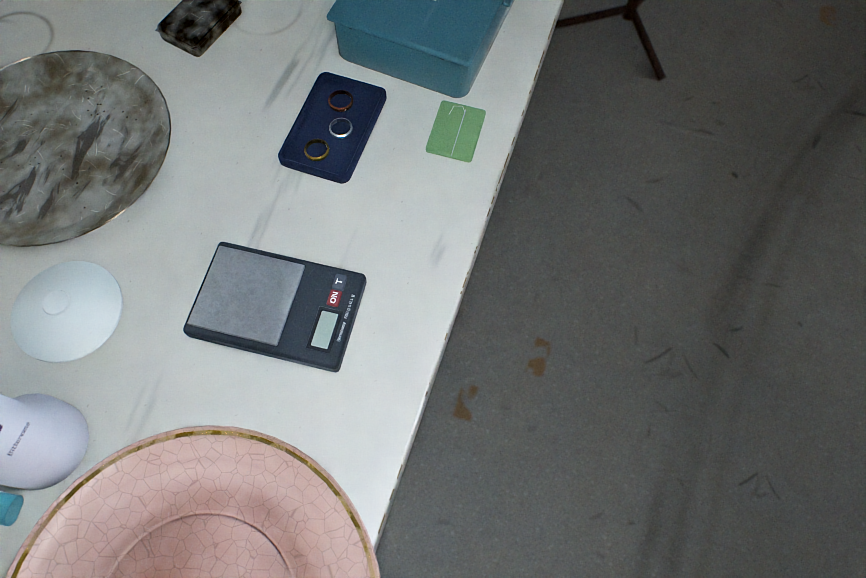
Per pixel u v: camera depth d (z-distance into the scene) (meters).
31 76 0.616
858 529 1.319
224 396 0.502
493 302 1.507
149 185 0.562
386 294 0.538
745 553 1.298
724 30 1.852
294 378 0.508
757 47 1.828
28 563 0.434
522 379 1.434
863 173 1.664
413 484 1.342
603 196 1.625
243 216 0.565
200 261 0.547
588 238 1.577
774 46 1.830
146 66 0.630
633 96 1.753
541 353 1.459
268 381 0.507
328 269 0.525
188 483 0.464
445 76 0.593
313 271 0.524
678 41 1.833
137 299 0.533
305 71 0.630
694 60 1.806
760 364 1.456
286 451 0.464
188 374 0.508
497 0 0.593
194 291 0.536
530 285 1.525
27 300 0.507
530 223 1.592
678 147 1.688
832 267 1.555
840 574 1.285
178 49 0.639
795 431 1.397
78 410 0.496
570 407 1.411
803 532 1.315
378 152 0.594
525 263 1.548
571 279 1.533
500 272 1.538
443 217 0.568
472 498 1.332
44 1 0.662
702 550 1.299
